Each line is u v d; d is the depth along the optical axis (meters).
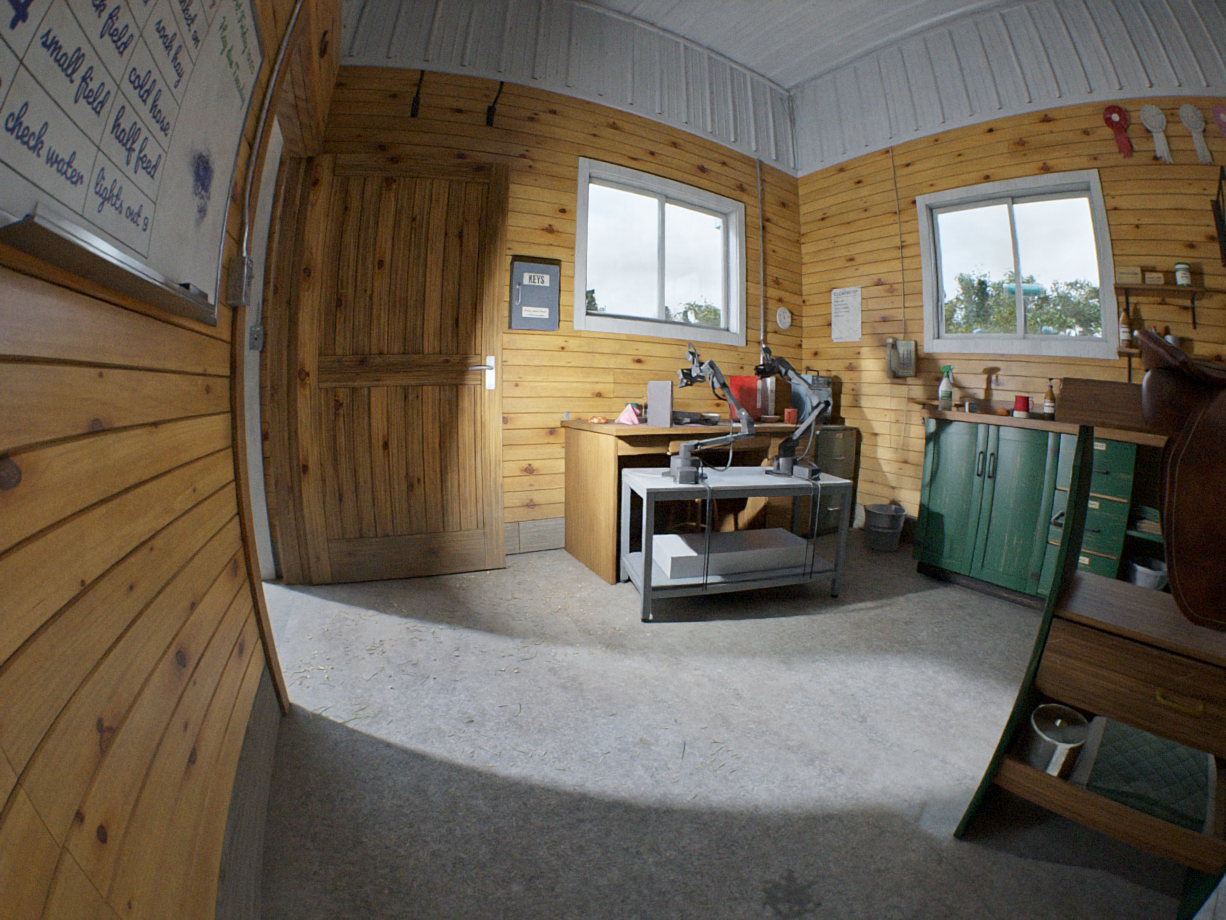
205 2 0.328
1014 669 1.299
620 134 2.700
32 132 0.112
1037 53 1.430
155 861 0.259
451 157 2.249
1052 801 0.536
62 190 0.198
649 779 1.054
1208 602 0.323
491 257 2.262
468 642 1.717
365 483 2.140
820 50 2.666
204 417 0.788
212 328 0.808
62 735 0.191
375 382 2.097
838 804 0.902
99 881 0.138
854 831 0.807
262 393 1.972
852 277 3.176
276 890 0.543
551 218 2.582
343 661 1.466
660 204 2.992
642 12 2.521
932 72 2.155
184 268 0.593
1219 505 0.320
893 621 1.837
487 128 2.309
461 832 0.838
